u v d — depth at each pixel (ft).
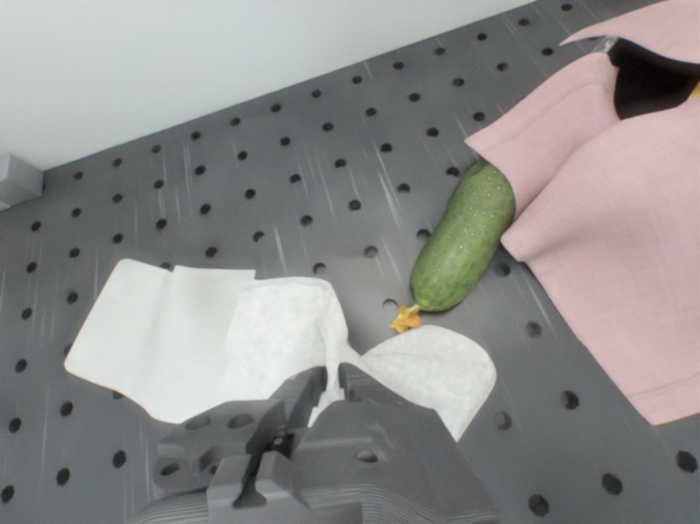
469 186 0.734
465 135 0.939
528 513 0.617
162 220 1.004
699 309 0.641
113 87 0.944
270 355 0.448
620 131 0.589
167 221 0.988
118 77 0.922
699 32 0.671
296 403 0.324
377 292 0.813
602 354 0.687
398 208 0.888
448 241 0.683
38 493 0.762
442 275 0.660
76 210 1.068
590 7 1.042
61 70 0.863
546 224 0.637
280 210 0.942
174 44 0.885
